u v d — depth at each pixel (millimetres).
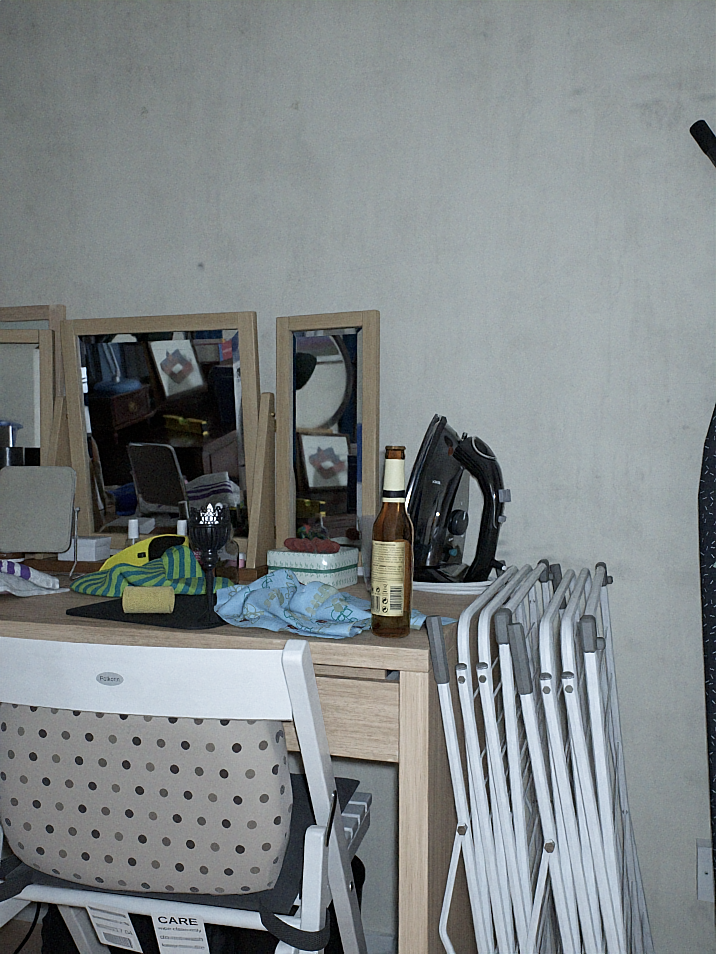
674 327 1438
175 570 1415
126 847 989
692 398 1433
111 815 987
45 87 1780
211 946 1543
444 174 1544
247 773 943
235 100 1658
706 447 1322
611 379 1469
